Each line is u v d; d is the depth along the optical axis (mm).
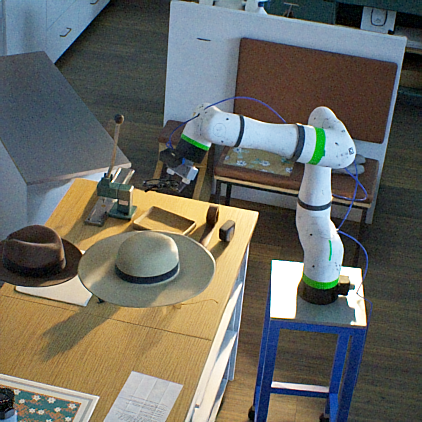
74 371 3092
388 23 6740
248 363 4563
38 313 3311
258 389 4123
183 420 2956
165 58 7231
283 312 3581
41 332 3233
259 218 5573
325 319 3565
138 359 3161
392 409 4379
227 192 5597
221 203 5672
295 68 5183
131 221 3805
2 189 4449
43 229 3128
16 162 4139
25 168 4105
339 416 3792
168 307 3390
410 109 6844
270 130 3263
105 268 3032
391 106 5216
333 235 3567
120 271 2978
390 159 6241
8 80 4758
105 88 6762
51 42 6721
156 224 3788
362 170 5150
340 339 3981
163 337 3259
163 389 3055
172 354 3193
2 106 4536
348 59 5091
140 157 6032
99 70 6986
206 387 3538
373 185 5086
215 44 5267
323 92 5215
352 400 4409
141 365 3139
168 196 3972
